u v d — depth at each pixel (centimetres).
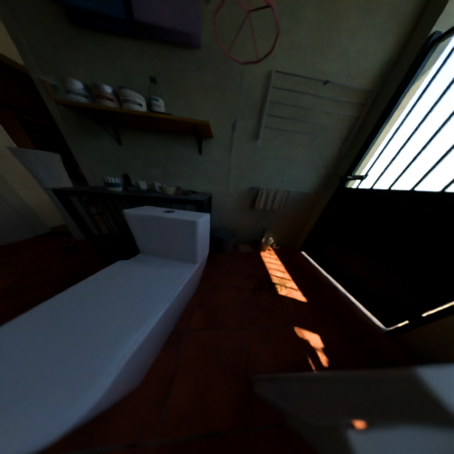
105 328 32.7
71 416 21.1
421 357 56.2
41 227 135.0
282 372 50.8
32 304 66.9
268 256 133.6
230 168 104.0
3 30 109.3
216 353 54.6
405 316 62.1
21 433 19.2
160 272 52.9
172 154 95.7
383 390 16.6
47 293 73.4
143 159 96.5
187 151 95.2
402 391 15.2
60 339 29.9
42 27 61.5
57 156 97.8
